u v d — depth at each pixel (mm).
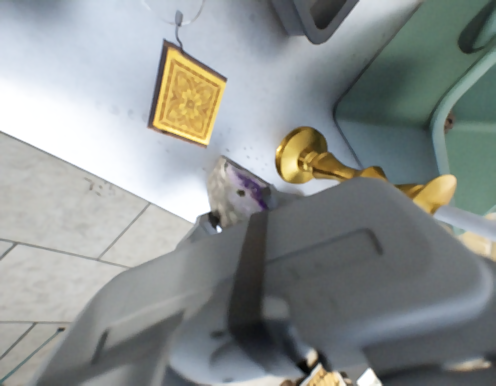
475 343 59
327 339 61
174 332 81
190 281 99
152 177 201
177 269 110
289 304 70
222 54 181
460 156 331
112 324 99
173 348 69
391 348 63
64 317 1142
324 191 114
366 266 71
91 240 1015
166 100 147
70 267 1034
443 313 57
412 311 58
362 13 220
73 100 155
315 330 62
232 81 193
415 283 62
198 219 164
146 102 173
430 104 155
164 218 1121
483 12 170
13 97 145
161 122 151
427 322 59
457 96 142
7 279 952
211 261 104
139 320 96
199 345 68
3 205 830
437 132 153
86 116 162
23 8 133
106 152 177
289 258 89
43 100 150
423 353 60
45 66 144
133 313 98
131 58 158
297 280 79
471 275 60
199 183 225
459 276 60
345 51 230
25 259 942
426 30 207
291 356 85
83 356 90
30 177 821
